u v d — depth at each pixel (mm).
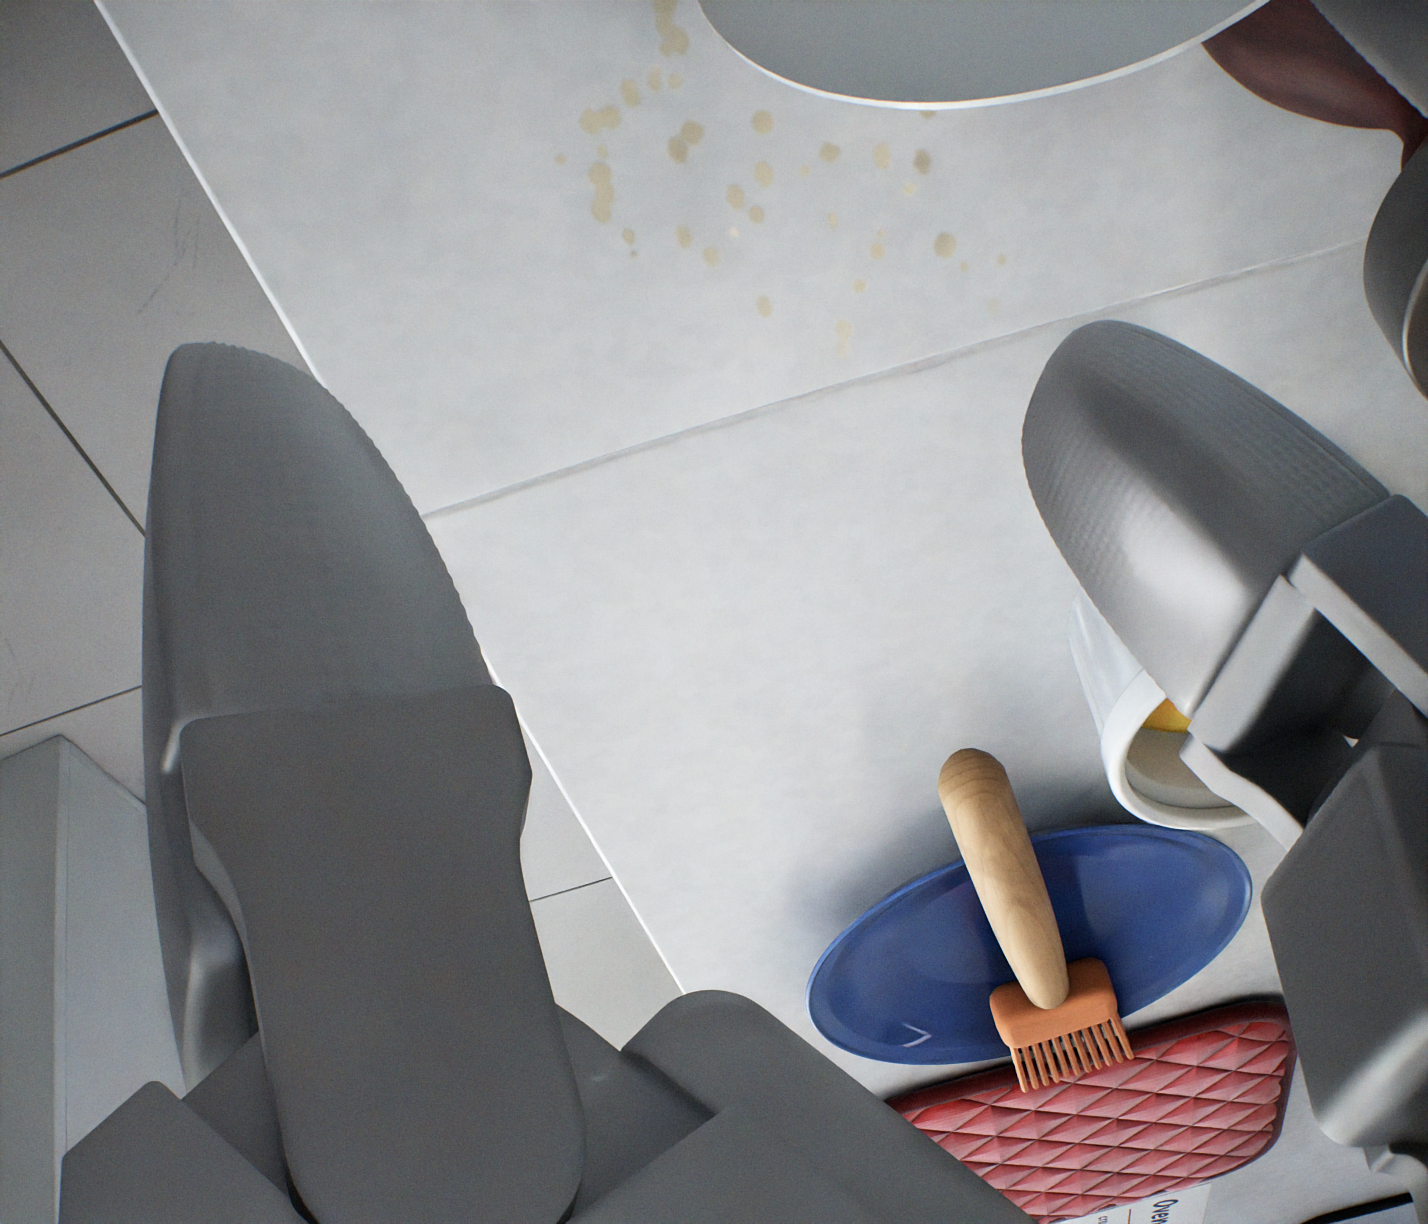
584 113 315
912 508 425
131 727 1867
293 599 81
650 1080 74
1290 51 277
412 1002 70
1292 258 376
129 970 1830
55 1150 1600
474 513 400
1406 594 135
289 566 82
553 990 2512
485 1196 66
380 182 320
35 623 1704
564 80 309
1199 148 345
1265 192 357
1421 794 129
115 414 1506
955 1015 637
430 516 399
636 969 2505
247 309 1442
